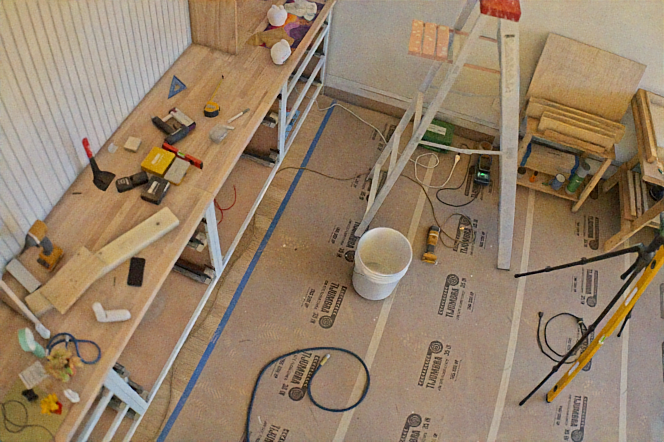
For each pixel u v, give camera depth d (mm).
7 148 1680
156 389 2161
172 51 2770
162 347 2330
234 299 2732
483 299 2785
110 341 1633
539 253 3025
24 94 1714
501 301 2771
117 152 2315
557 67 3019
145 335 2368
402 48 3525
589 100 3040
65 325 1649
